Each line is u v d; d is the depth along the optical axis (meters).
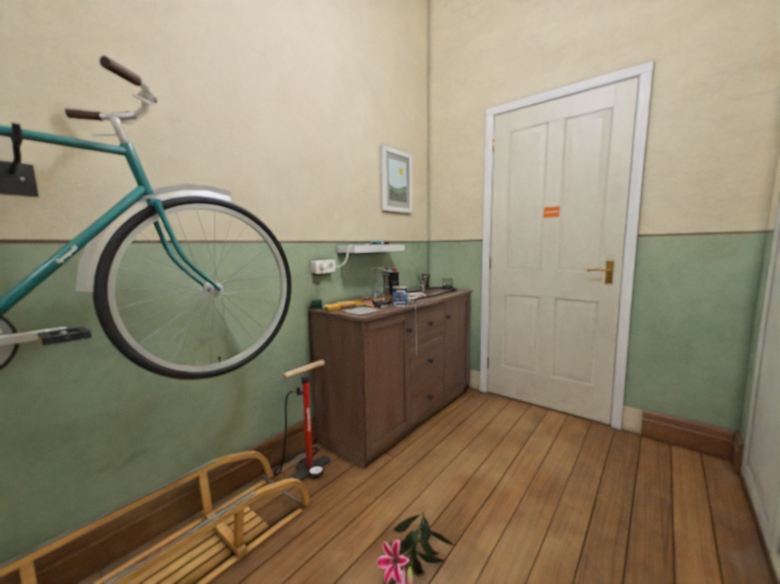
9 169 1.019
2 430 1.087
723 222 1.777
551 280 2.331
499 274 2.557
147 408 1.384
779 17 1.593
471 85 2.523
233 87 1.554
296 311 1.910
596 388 2.237
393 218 2.523
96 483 1.278
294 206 1.849
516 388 2.581
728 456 1.860
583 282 2.210
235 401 1.671
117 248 1.046
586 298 2.210
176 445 1.480
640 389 2.087
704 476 1.754
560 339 2.344
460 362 2.600
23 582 1.083
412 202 2.695
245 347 1.690
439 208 2.814
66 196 1.157
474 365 2.782
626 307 2.067
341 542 1.378
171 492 1.466
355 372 1.776
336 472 1.800
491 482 1.706
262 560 1.309
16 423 1.109
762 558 1.299
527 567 1.263
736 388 1.822
